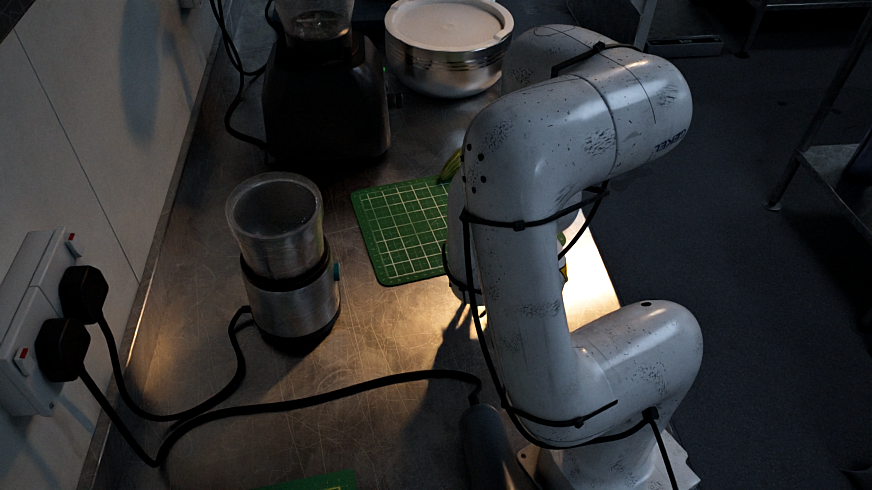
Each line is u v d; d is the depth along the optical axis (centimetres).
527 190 38.2
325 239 78.3
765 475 161.4
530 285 40.3
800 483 160.0
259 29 144.1
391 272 90.1
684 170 251.3
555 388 43.1
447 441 71.8
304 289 74.2
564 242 94.7
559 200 39.6
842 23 344.4
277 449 71.0
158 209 89.8
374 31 143.7
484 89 121.6
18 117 55.9
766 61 314.2
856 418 173.1
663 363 47.4
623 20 279.8
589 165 39.8
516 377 44.8
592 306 86.1
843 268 213.4
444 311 85.4
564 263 62.5
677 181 246.3
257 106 121.3
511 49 49.9
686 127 43.3
